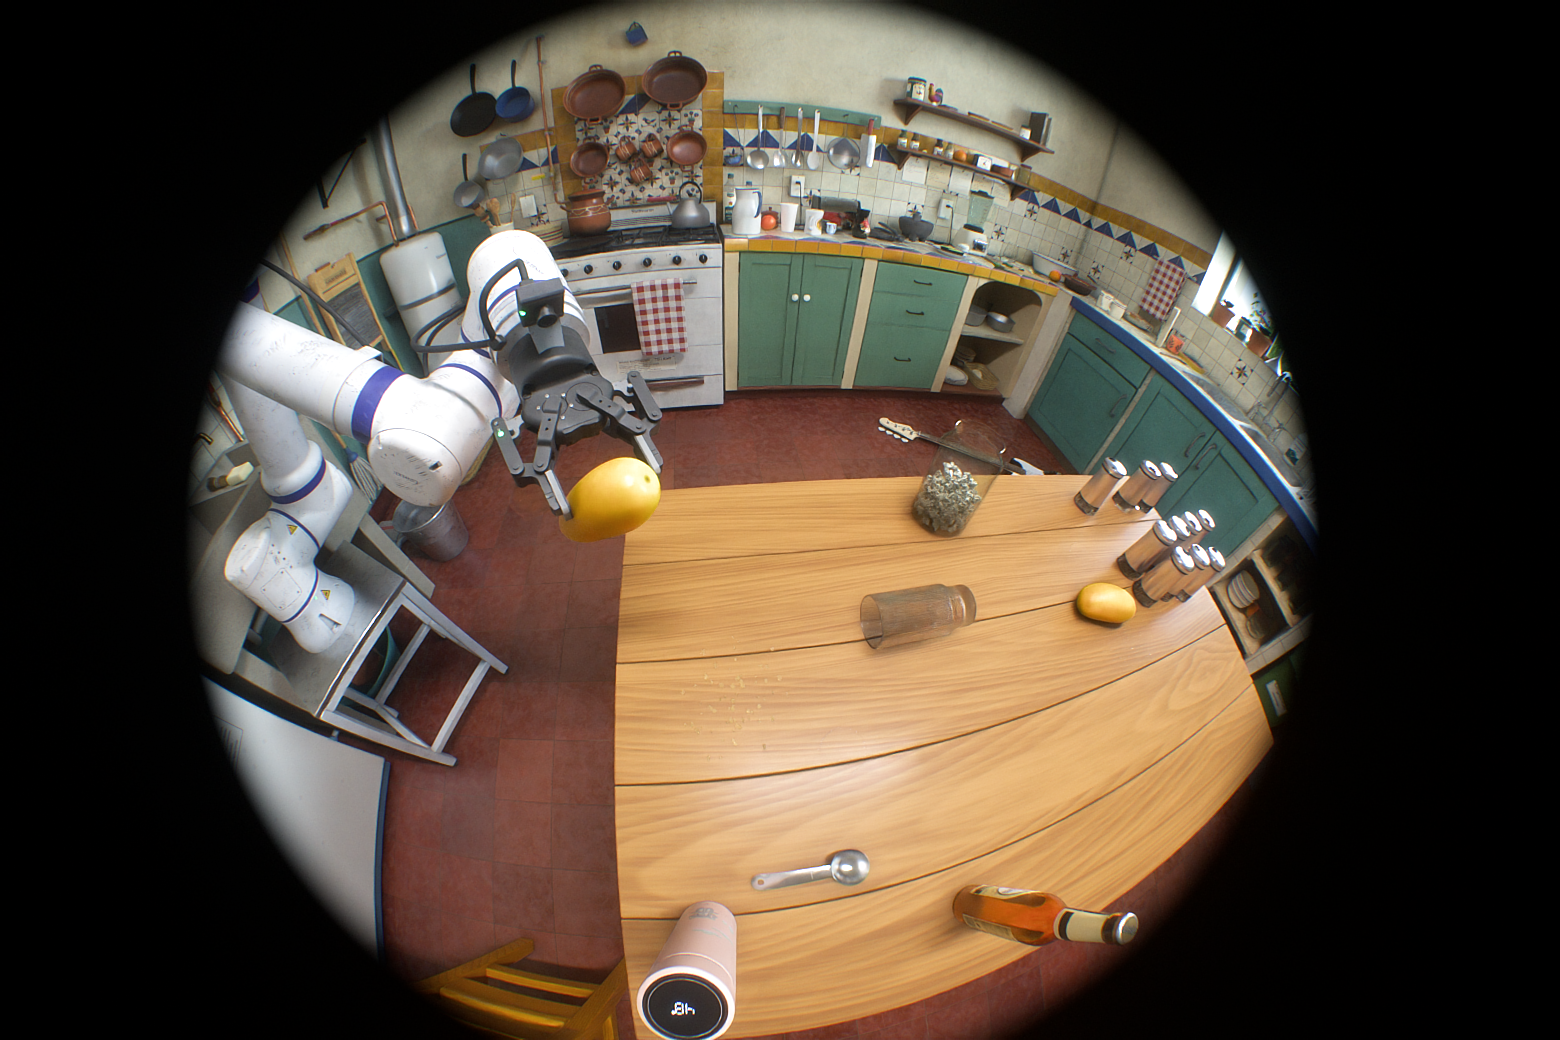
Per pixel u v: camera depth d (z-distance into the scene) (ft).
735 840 1.143
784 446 6.299
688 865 1.081
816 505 2.103
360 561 2.424
